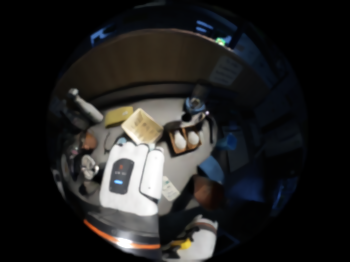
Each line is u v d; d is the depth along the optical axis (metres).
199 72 0.319
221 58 0.225
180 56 0.224
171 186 0.265
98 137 0.269
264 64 0.870
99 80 0.190
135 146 0.090
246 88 0.430
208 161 0.305
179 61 0.248
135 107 0.365
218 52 0.197
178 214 0.803
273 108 1.067
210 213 0.839
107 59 0.128
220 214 0.819
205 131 0.382
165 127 0.353
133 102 0.374
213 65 0.274
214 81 0.381
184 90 0.410
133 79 0.281
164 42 0.154
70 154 0.106
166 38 0.138
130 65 0.208
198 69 0.300
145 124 0.339
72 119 0.140
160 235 0.493
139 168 0.064
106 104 0.327
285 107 0.583
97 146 0.253
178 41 0.157
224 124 0.421
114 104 0.350
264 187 1.106
